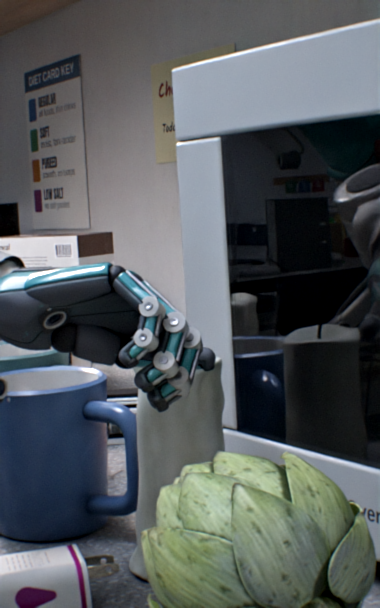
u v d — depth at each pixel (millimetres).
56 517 553
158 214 1392
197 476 376
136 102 1409
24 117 1734
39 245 1352
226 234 535
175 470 482
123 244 1484
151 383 417
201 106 539
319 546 348
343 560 349
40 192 1701
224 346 546
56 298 431
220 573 343
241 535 344
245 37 1182
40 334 450
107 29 1458
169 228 1372
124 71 1429
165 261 1390
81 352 457
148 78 1376
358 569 355
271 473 375
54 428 545
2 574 442
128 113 1431
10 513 557
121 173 1466
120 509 546
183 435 482
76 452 554
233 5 1194
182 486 377
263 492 354
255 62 495
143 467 493
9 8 1506
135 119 1417
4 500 558
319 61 455
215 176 535
